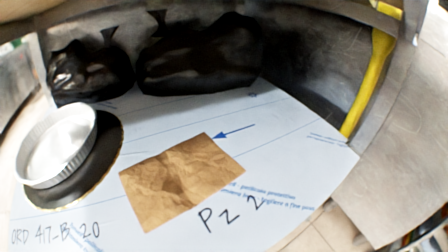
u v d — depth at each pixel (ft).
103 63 1.382
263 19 2.181
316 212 2.177
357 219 1.452
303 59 1.845
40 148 0.958
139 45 2.015
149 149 1.130
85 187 0.804
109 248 0.566
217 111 1.539
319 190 0.904
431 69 0.445
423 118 0.636
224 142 1.230
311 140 1.282
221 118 1.459
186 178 0.957
